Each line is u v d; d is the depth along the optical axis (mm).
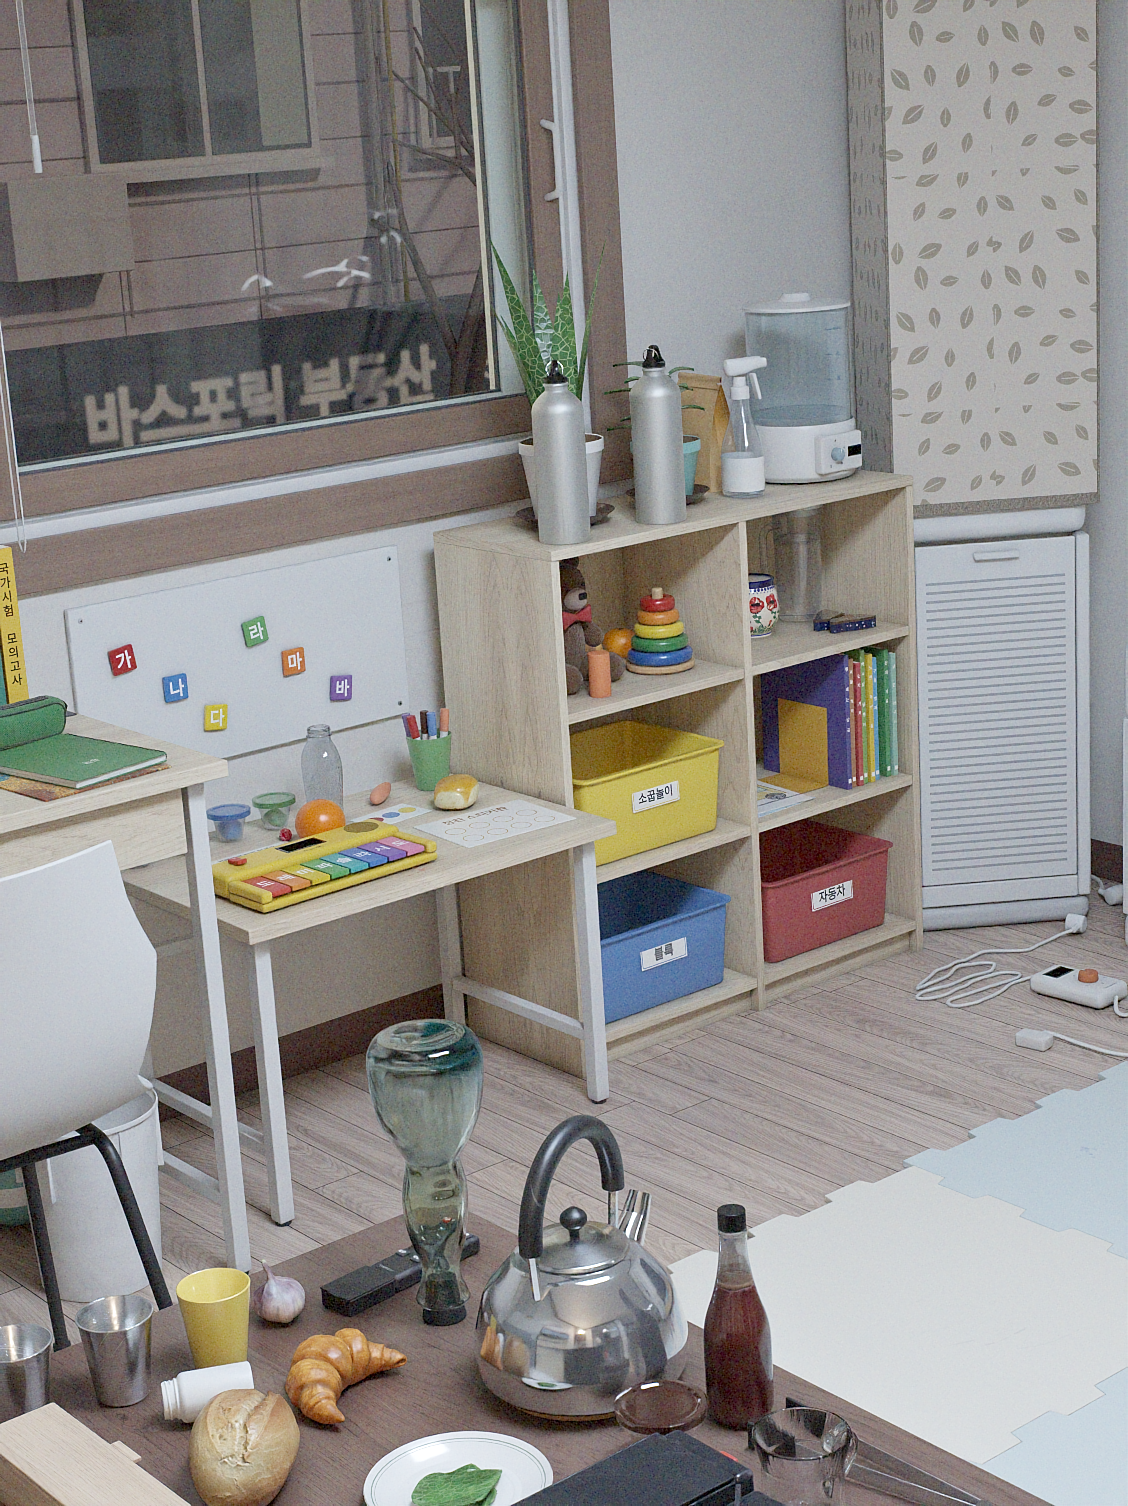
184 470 3816
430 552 4116
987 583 4436
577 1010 4006
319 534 3950
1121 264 4506
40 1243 3155
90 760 3221
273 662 3941
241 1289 2523
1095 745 4789
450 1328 2567
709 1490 2080
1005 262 4282
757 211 4451
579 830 3775
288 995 4082
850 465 4277
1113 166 4475
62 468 3694
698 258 4381
